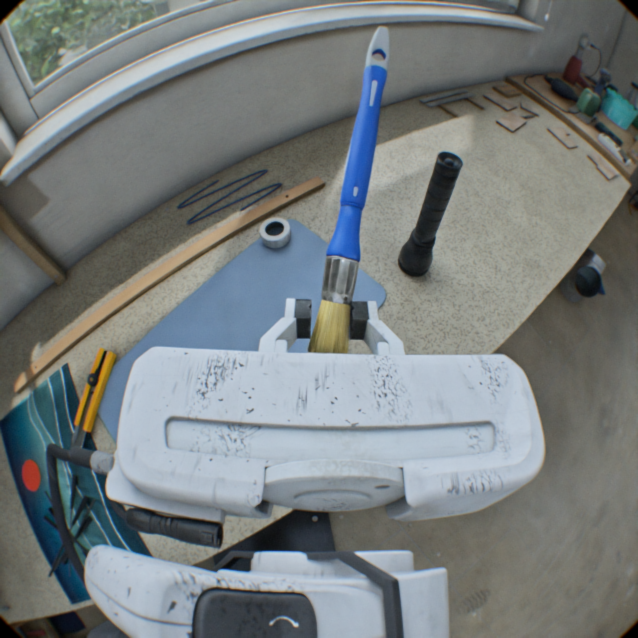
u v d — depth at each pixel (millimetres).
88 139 418
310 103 660
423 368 154
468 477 107
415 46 642
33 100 324
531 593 844
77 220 523
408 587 73
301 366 153
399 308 525
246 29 437
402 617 62
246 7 437
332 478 106
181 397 139
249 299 532
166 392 140
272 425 134
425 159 676
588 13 679
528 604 820
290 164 668
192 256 563
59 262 557
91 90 385
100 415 452
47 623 540
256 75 526
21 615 243
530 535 968
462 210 612
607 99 829
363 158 189
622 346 1281
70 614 757
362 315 189
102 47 347
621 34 890
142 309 533
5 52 200
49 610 277
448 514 135
